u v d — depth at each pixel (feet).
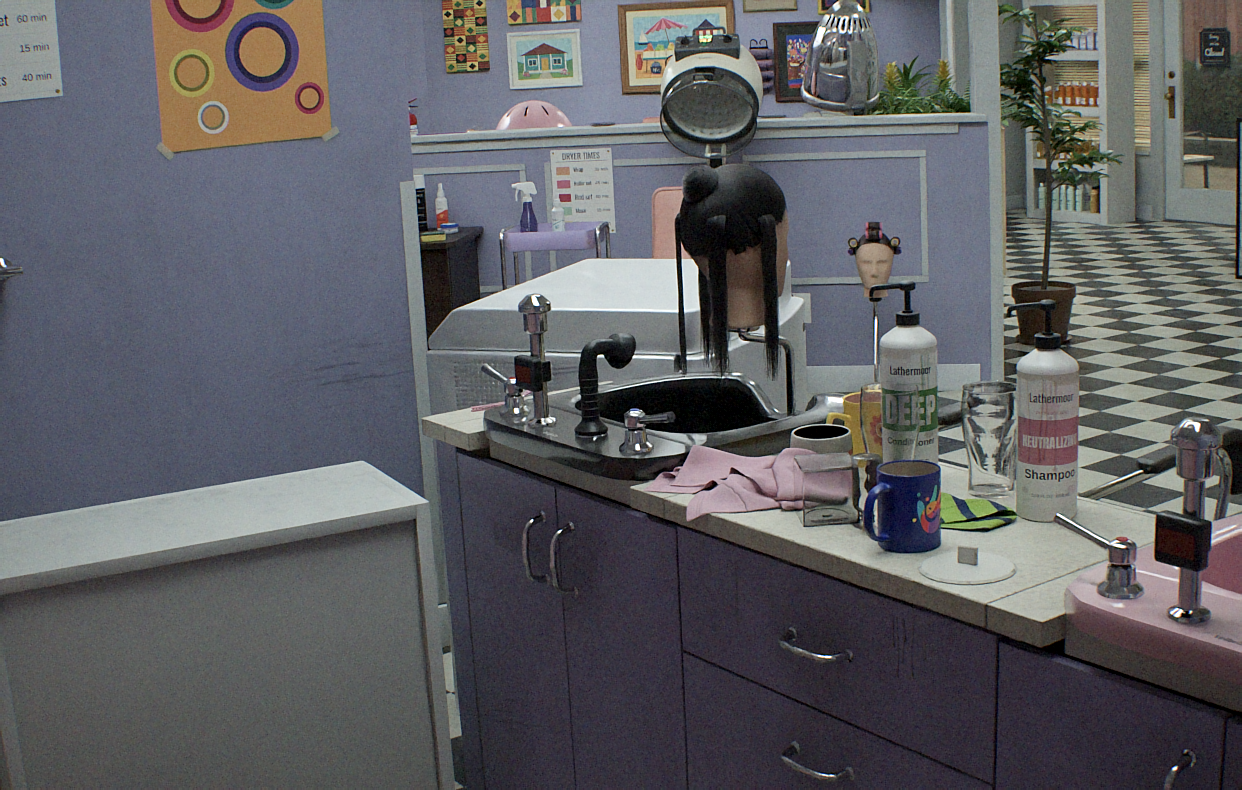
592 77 42.563
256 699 8.805
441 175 22.723
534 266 22.803
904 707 6.600
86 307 11.534
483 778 9.897
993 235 21.632
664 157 22.136
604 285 11.887
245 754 8.829
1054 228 38.657
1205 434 5.216
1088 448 18.820
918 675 6.498
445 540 9.728
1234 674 5.114
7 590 8.004
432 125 43.591
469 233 21.968
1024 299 24.725
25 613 8.124
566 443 8.299
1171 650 5.317
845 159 21.726
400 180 12.854
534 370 8.563
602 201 22.419
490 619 9.435
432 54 43.134
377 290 12.893
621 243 22.517
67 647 8.259
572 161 22.359
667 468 7.965
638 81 42.357
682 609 7.800
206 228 11.978
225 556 8.582
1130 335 25.319
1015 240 36.825
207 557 8.536
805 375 12.720
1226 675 5.144
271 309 12.390
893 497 6.618
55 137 11.196
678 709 7.980
